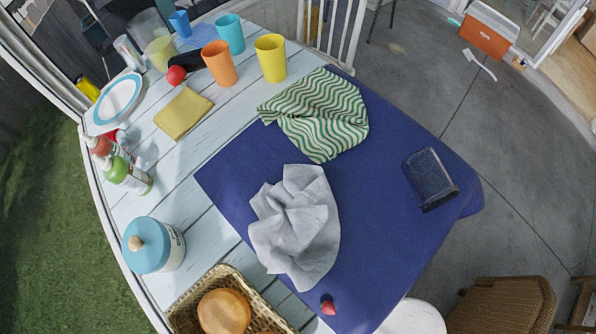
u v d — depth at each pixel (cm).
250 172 46.3
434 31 184.5
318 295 35.8
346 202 42.8
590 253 82.7
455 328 67.4
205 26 72.5
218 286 36.4
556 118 137.9
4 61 111.5
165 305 34.8
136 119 55.1
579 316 56.8
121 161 35.9
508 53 176.4
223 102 55.0
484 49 171.1
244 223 41.8
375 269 37.2
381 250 38.6
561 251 90.0
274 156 47.6
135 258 31.1
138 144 51.2
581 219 96.0
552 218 101.1
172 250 34.8
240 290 36.1
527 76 161.3
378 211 41.8
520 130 132.8
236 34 56.3
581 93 156.4
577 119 137.7
